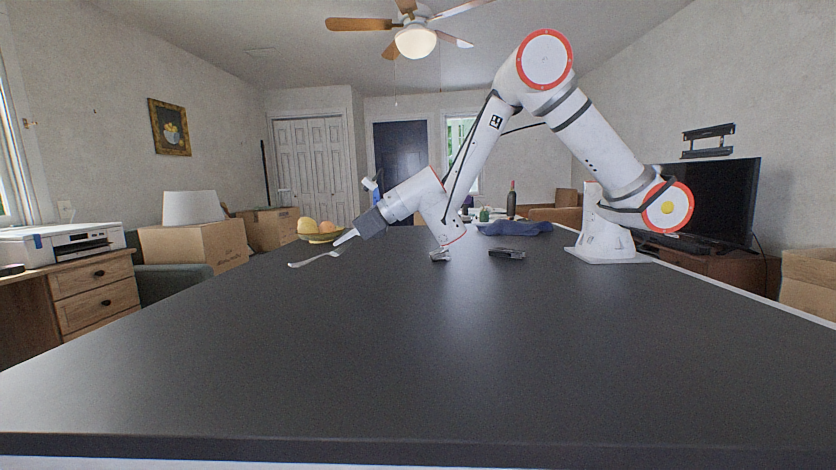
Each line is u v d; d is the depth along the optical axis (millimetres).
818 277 1401
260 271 887
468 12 2476
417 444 289
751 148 2060
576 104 634
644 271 731
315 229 1253
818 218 1712
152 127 2541
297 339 487
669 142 2773
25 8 1774
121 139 2296
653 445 272
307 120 4285
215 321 567
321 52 3100
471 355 421
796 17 1783
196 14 2323
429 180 692
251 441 301
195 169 2998
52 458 336
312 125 4291
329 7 2313
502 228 1292
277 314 585
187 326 552
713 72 2318
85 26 2081
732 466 269
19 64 1728
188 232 1983
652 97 2967
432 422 309
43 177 1816
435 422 309
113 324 575
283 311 598
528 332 475
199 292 731
